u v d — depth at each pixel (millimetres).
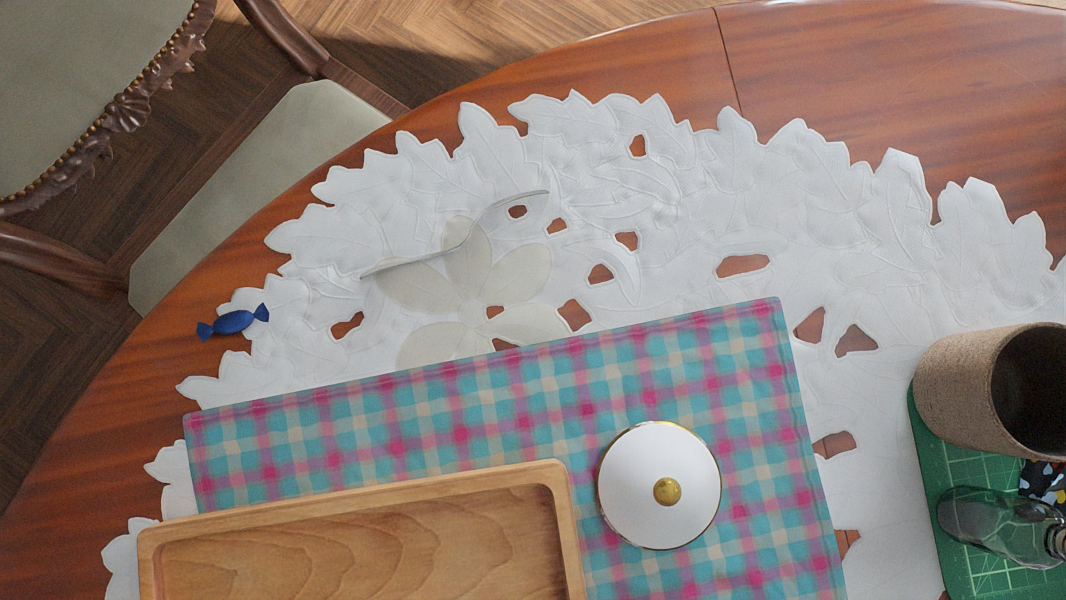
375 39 1295
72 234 1241
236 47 1292
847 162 451
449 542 401
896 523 419
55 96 588
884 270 441
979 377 353
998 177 451
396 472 422
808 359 433
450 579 398
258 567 399
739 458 423
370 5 1304
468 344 434
